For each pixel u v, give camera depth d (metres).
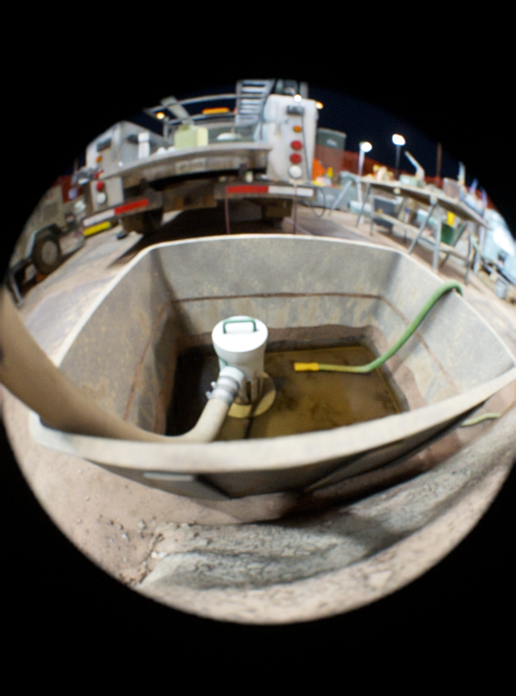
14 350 0.057
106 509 0.329
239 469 0.114
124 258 1.623
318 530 0.239
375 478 0.438
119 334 0.308
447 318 0.369
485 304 1.376
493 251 1.756
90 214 1.059
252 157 1.231
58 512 0.254
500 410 0.522
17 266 1.132
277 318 0.627
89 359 0.222
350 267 0.539
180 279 0.506
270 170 1.297
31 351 0.073
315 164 5.120
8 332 0.051
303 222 2.651
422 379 0.460
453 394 0.351
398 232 3.511
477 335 0.284
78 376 0.195
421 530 0.118
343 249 0.502
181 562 0.165
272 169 1.292
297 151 1.178
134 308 0.365
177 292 0.528
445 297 0.367
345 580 0.084
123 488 0.385
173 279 0.502
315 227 2.428
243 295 0.564
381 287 0.589
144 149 0.795
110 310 0.281
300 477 0.250
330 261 0.523
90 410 0.136
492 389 0.149
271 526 0.298
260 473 0.188
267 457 0.119
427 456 0.459
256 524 0.333
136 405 0.339
